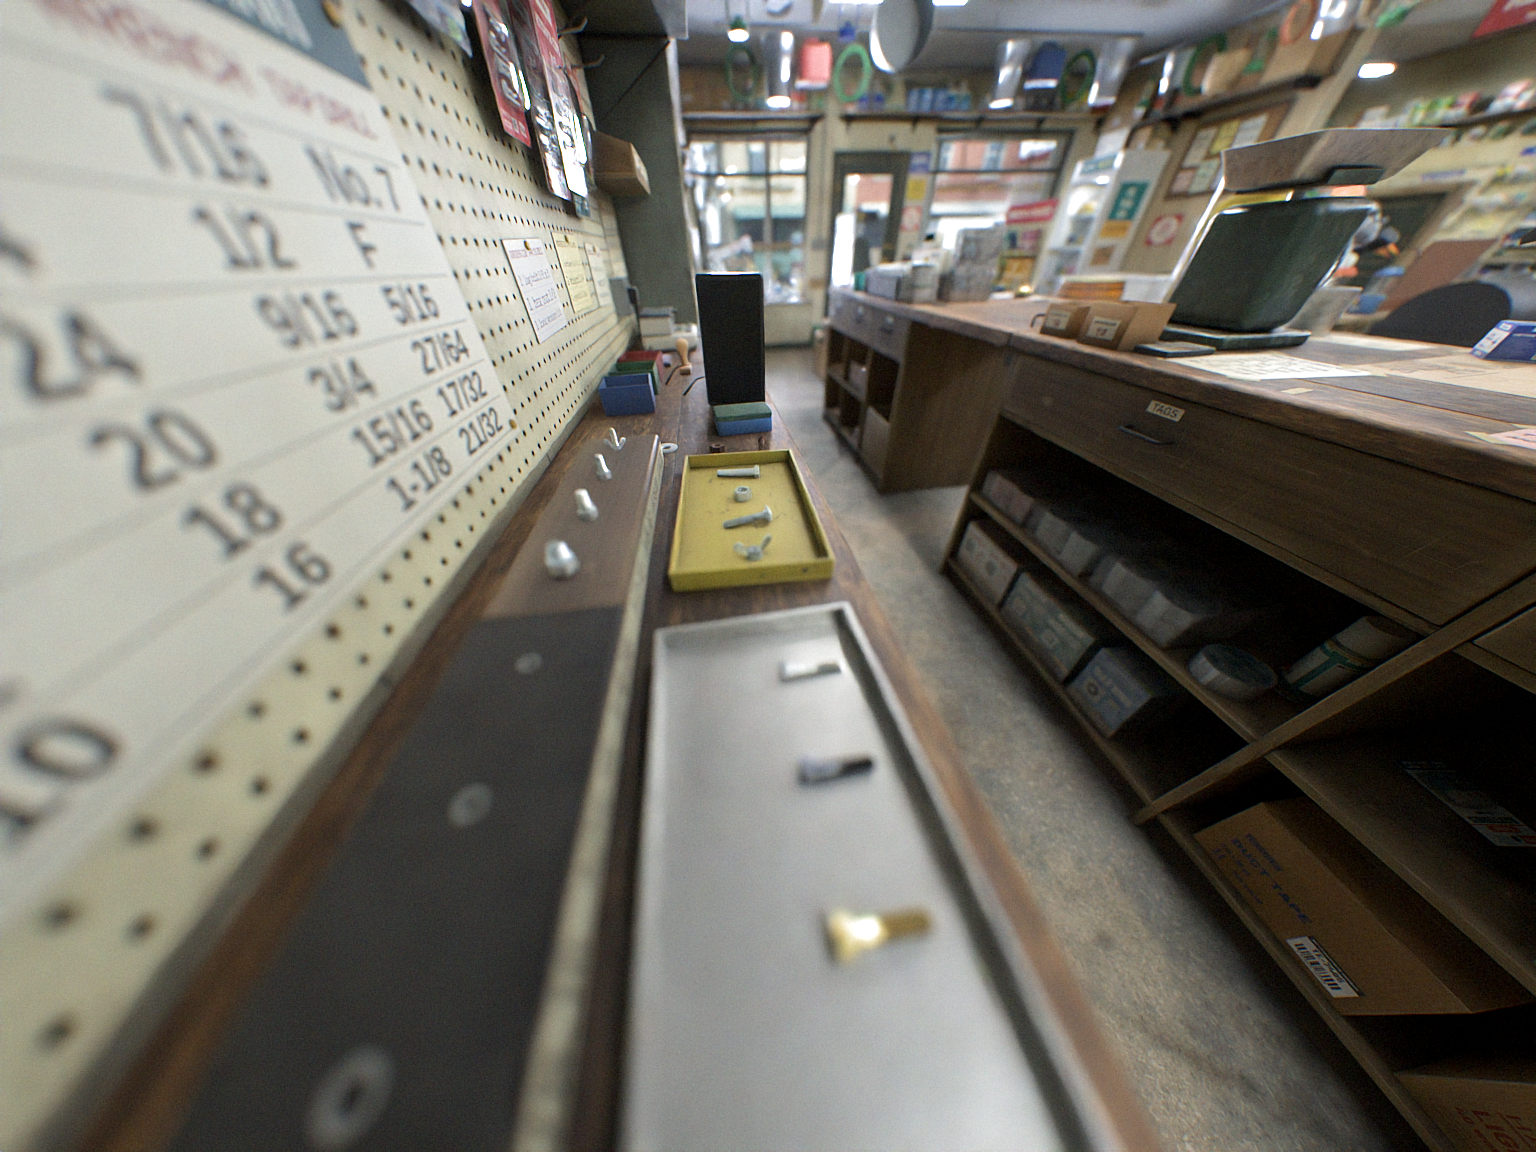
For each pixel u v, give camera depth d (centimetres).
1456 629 51.7
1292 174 76.0
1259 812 76.5
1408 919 62.5
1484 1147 55.4
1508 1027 66.5
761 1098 13.6
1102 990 77.6
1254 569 111.2
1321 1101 67.1
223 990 16.2
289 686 19.8
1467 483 49.8
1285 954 73.9
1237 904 79.6
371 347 26.6
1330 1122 65.4
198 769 16.6
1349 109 529.7
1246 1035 72.8
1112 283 335.4
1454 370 73.1
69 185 14.4
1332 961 68.2
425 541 29.8
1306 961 71.5
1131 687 98.7
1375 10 312.5
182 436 16.7
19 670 12.3
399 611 26.8
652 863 17.7
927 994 15.4
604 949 16.9
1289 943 73.7
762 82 456.4
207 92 18.9
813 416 351.9
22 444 12.8
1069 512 118.3
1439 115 455.3
